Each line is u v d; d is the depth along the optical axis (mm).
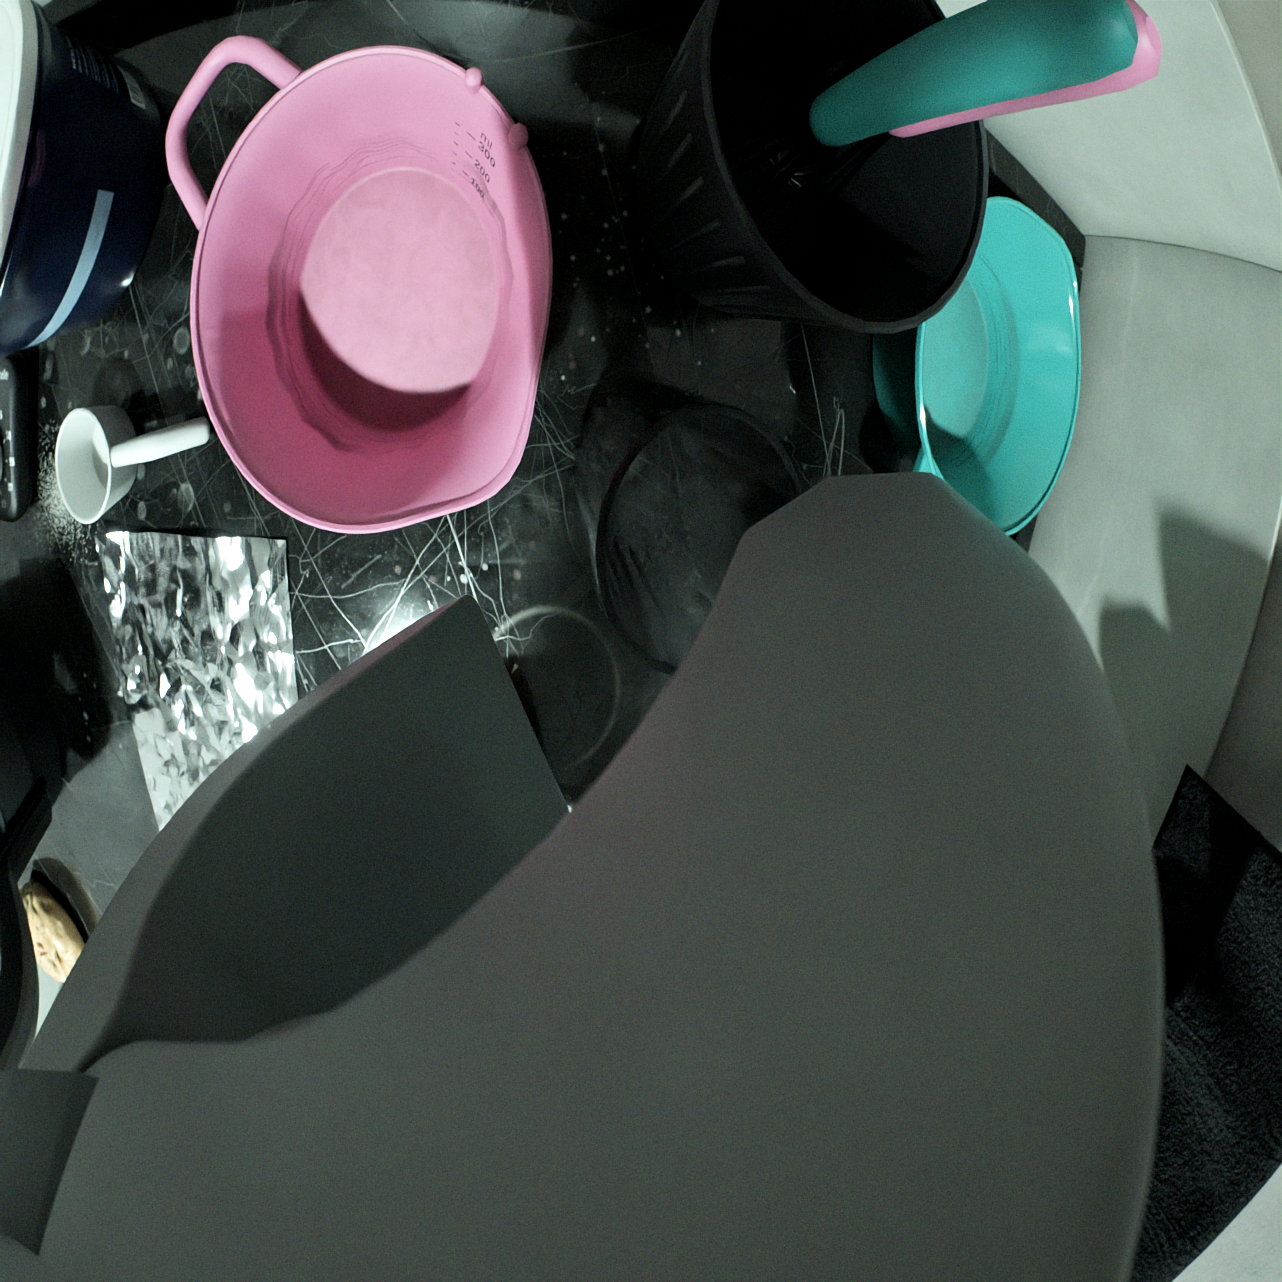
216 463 196
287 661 234
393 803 68
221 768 56
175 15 109
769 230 204
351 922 59
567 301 206
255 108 144
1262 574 111
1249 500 117
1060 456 209
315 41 141
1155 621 177
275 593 221
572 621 258
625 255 203
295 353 180
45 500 170
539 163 183
